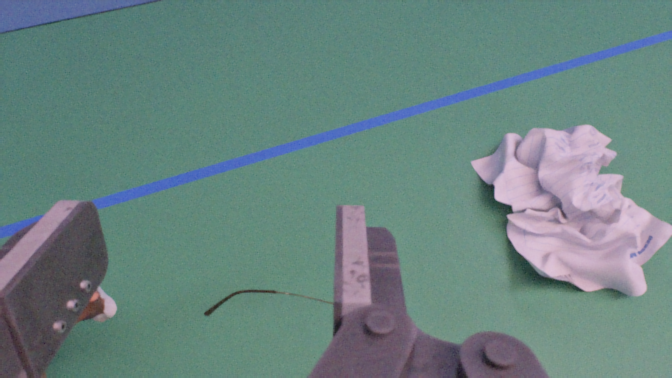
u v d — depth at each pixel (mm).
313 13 669
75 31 646
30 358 101
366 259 104
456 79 584
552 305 409
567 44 624
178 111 553
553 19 658
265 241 448
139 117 547
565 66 598
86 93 572
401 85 578
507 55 611
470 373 78
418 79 584
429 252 440
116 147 520
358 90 573
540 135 467
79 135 531
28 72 595
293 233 453
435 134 529
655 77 585
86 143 523
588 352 385
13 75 592
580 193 437
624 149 515
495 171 483
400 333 85
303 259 437
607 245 418
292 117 546
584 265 410
